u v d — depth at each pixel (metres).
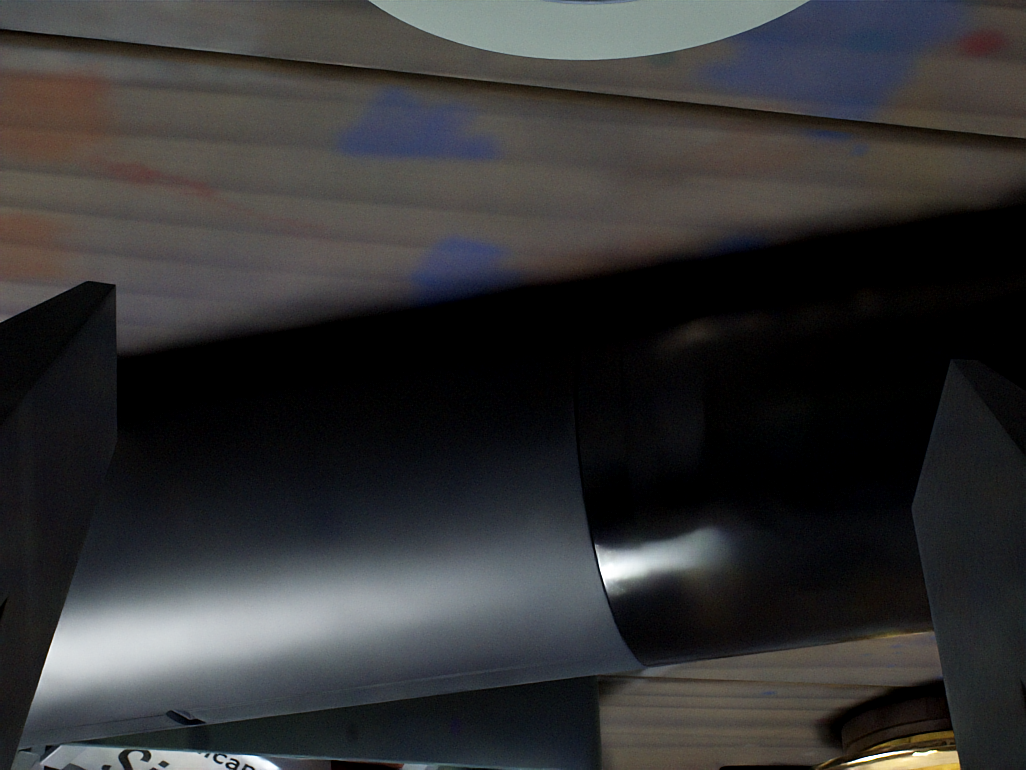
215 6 0.235
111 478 0.300
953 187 0.279
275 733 0.428
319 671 0.296
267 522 0.290
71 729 0.312
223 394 0.307
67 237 0.283
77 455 0.104
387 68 0.248
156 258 0.290
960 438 0.107
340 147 0.264
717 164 0.271
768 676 0.494
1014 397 0.105
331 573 0.288
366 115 0.257
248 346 0.317
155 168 0.267
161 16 0.236
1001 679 0.100
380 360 0.304
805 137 0.266
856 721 0.527
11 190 0.271
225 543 0.291
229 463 0.295
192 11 0.235
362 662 0.293
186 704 0.304
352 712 0.435
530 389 0.286
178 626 0.295
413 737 0.438
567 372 0.286
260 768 0.446
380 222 0.282
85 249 0.287
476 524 0.282
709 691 0.505
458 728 0.442
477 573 0.283
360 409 0.293
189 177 0.270
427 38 0.242
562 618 0.284
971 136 0.271
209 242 0.286
